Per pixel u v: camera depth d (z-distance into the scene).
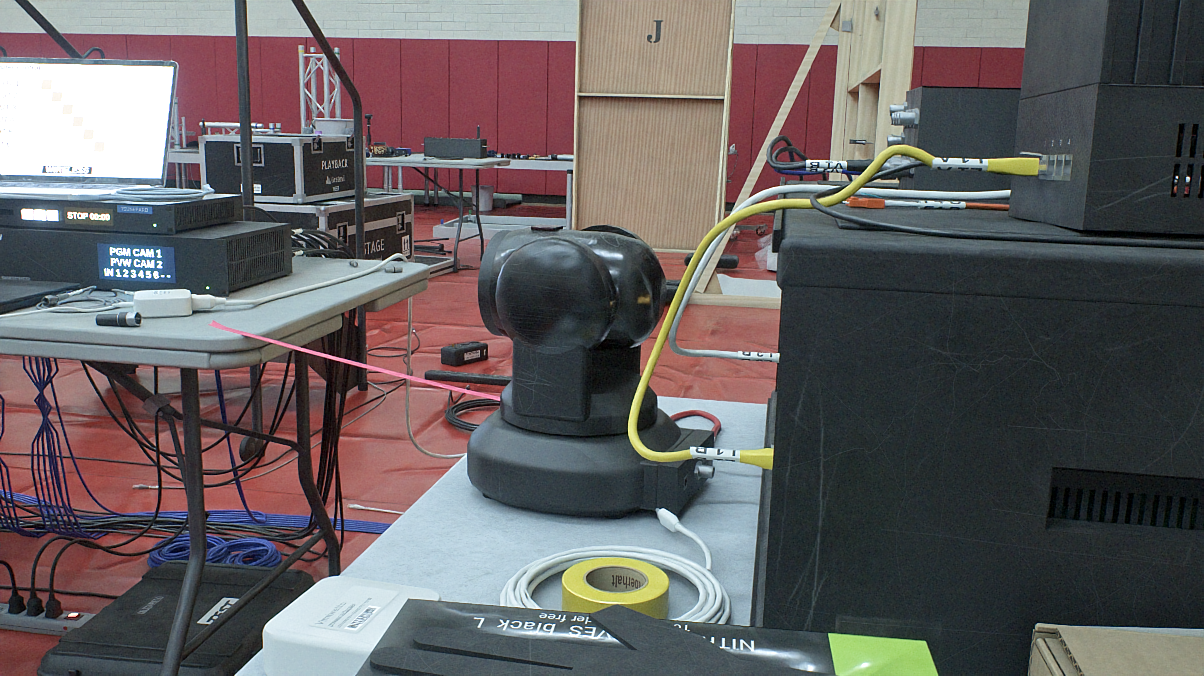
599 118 8.349
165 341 1.355
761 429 1.004
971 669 0.524
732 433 0.988
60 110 1.897
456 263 6.958
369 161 6.864
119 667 1.644
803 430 0.515
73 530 2.449
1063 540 0.504
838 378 0.507
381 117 12.968
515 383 0.769
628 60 8.220
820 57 11.897
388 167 10.813
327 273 1.899
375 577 0.660
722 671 0.425
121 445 3.224
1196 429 0.483
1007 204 0.711
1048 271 0.481
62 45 3.596
